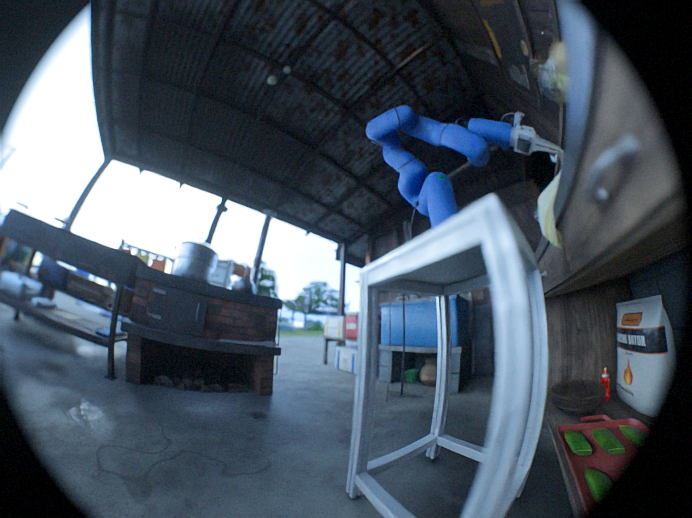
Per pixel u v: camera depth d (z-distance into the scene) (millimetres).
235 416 635
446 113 1316
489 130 290
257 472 298
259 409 781
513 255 145
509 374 114
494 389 811
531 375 99
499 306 152
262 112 1281
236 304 1079
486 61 494
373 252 3032
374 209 2885
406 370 1558
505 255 155
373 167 2158
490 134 295
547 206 230
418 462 363
